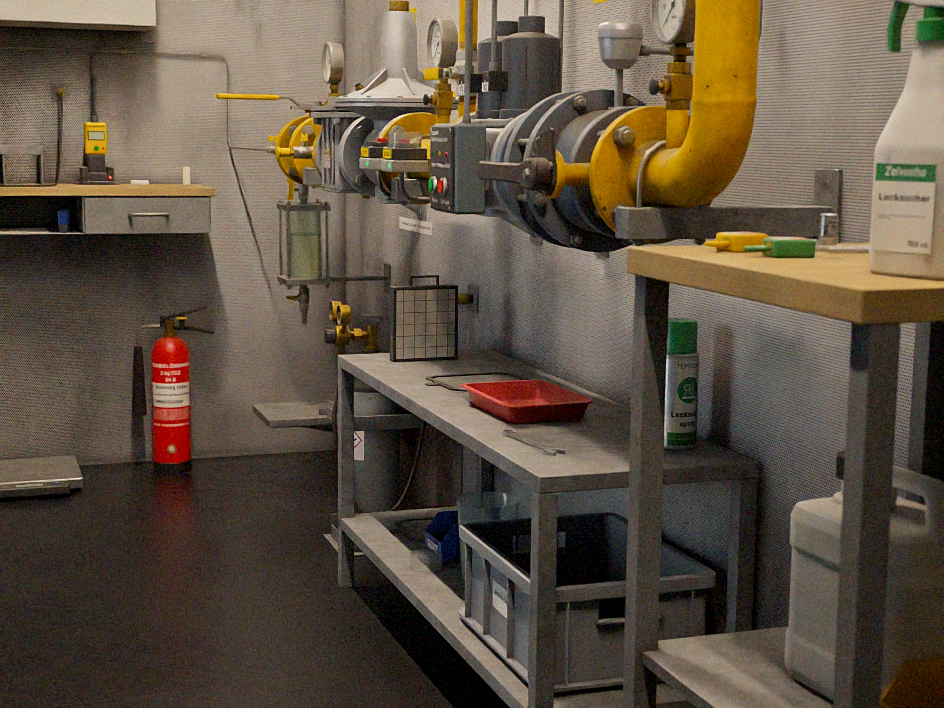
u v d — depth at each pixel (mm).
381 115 3053
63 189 3998
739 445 2276
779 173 2135
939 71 1296
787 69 2105
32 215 4277
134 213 4041
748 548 2227
